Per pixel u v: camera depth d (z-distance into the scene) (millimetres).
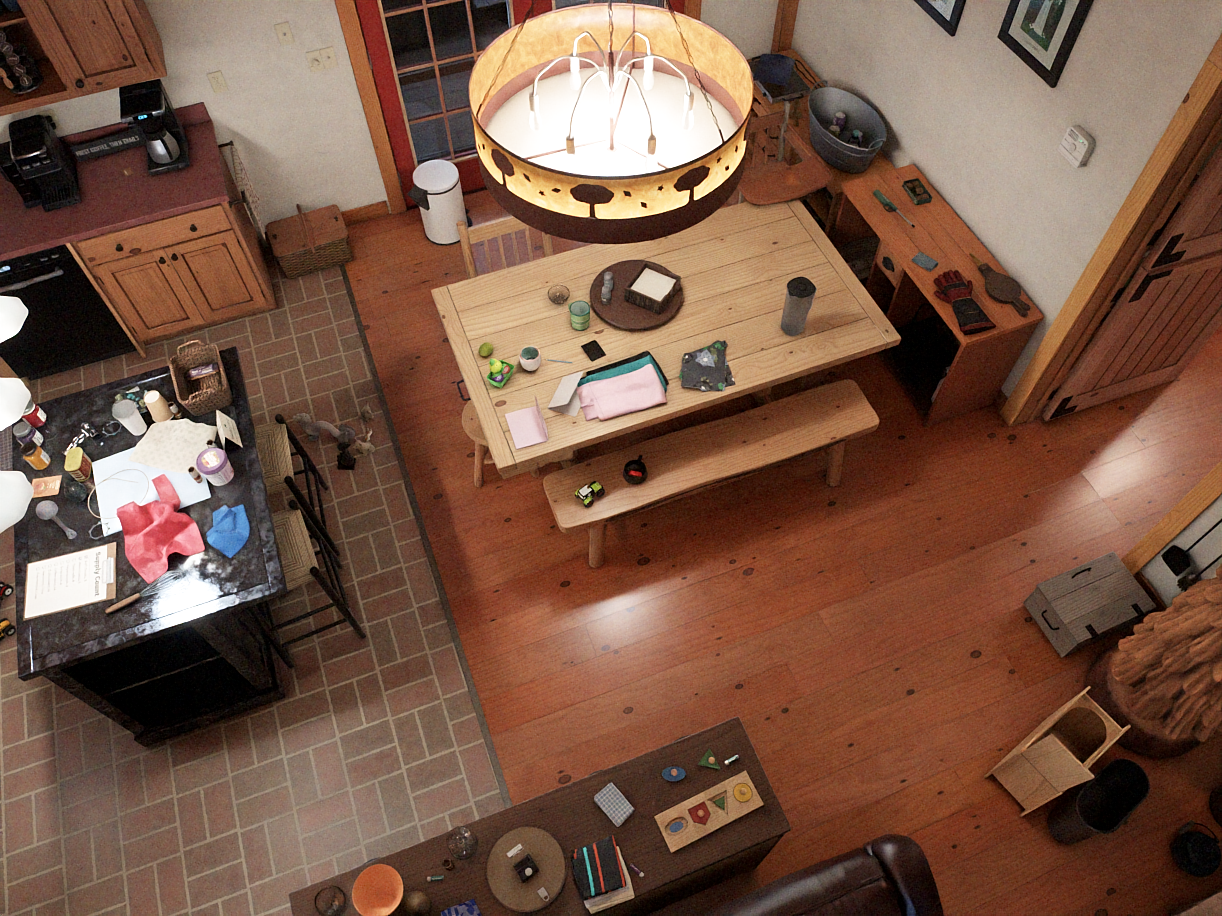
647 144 2765
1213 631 3086
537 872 2782
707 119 3113
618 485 3937
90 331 4640
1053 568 4207
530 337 4001
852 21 4861
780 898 2531
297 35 4461
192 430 3494
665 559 4244
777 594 4143
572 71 3033
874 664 3958
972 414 4695
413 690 3902
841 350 3955
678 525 4343
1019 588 4152
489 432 3722
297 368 4879
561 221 2763
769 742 3774
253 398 4769
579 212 2716
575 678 3930
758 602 4122
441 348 4951
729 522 4350
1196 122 3089
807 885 2551
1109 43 3346
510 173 2721
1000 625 4053
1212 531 3608
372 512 4387
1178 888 3445
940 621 4066
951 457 4549
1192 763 3708
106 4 3724
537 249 5365
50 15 3667
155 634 3077
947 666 3950
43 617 3095
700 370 3869
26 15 3649
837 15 4976
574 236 2799
